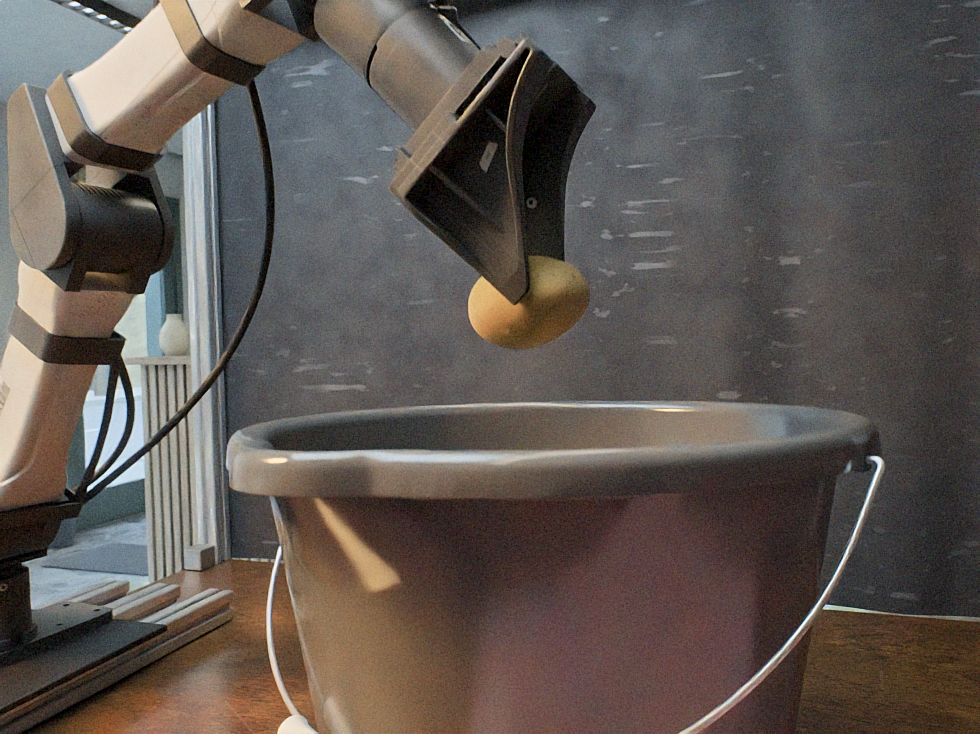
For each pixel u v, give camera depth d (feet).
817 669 2.318
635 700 1.095
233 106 3.514
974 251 2.647
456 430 2.019
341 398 3.391
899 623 2.660
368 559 1.115
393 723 1.175
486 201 1.360
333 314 3.387
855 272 2.746
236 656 2.500
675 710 1.113
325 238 3.382
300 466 1.041
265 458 1.070
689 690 1.115
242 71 1.744
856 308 2.751
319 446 1.744
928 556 2.718
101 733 2.029
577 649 1.074
